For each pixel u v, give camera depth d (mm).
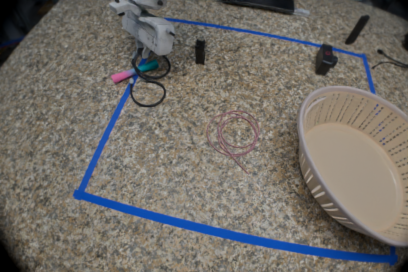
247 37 708
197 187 466
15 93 585
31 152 494
